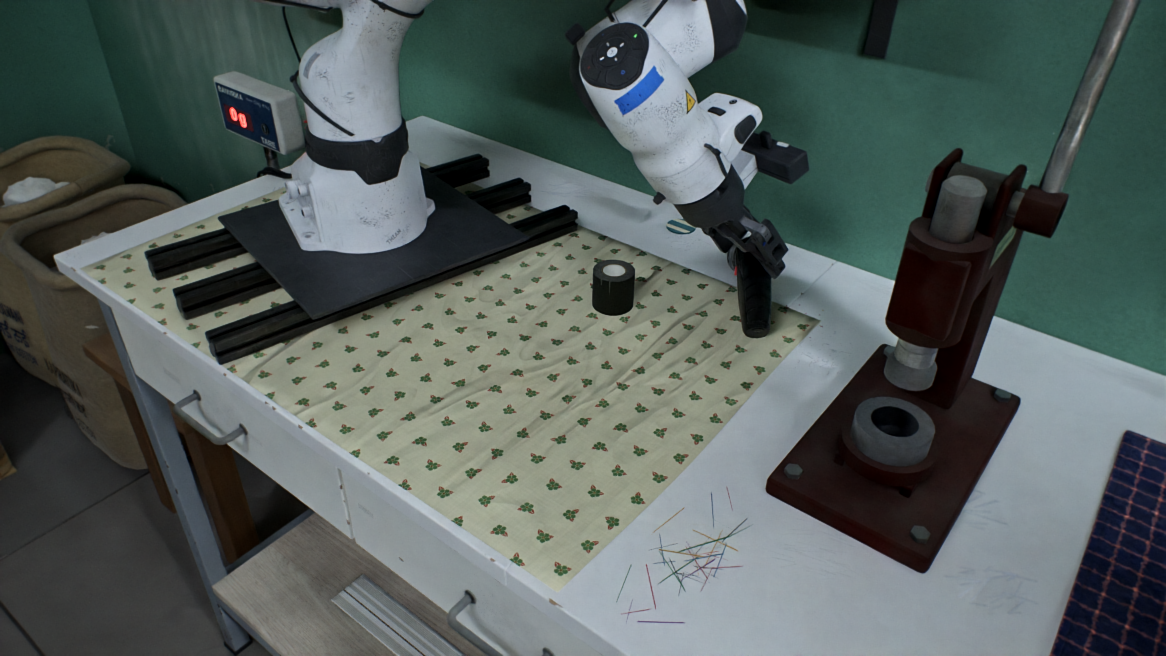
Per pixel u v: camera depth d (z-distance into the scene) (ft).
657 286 3.473
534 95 4.369
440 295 3.394
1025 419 2.828
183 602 5.455
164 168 7.589
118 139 7.702
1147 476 2.598
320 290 3.186
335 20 5.122
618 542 2.371
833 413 2.728
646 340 3.162
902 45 3.107
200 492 6.243
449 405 2.840
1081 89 1.962
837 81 3.322
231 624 5.023
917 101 3.163
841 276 3.563
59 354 5.868
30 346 6.773
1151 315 2.983
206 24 6.065
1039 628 2.161
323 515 3.182
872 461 2.419
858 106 3.314
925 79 3.110
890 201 3.405
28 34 6.833
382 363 3.023
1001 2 2.844
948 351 2.647
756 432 2.755
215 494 5.212
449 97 4.785
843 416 2.717
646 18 2.692
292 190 3.497
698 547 2.360
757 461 2.645
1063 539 2.404
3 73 6.794
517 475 2.576
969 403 2.780
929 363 2.274
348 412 2.803
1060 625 2.154
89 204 6.145
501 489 2.528
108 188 6.570
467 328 3.208
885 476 2.400
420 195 3.580
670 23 2.671
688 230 3.858
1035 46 2.839
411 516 2.511
